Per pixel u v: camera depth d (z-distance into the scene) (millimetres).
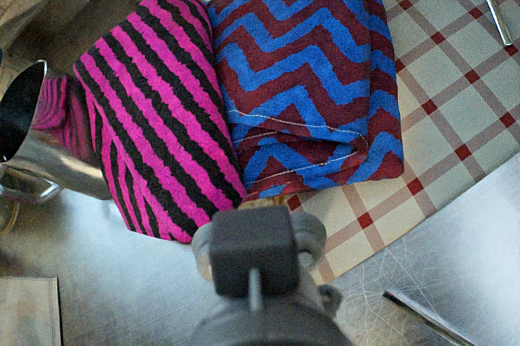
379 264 291
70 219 455
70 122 337
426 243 279
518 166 257
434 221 279
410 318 271
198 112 294
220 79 327
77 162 356
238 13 352
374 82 304
